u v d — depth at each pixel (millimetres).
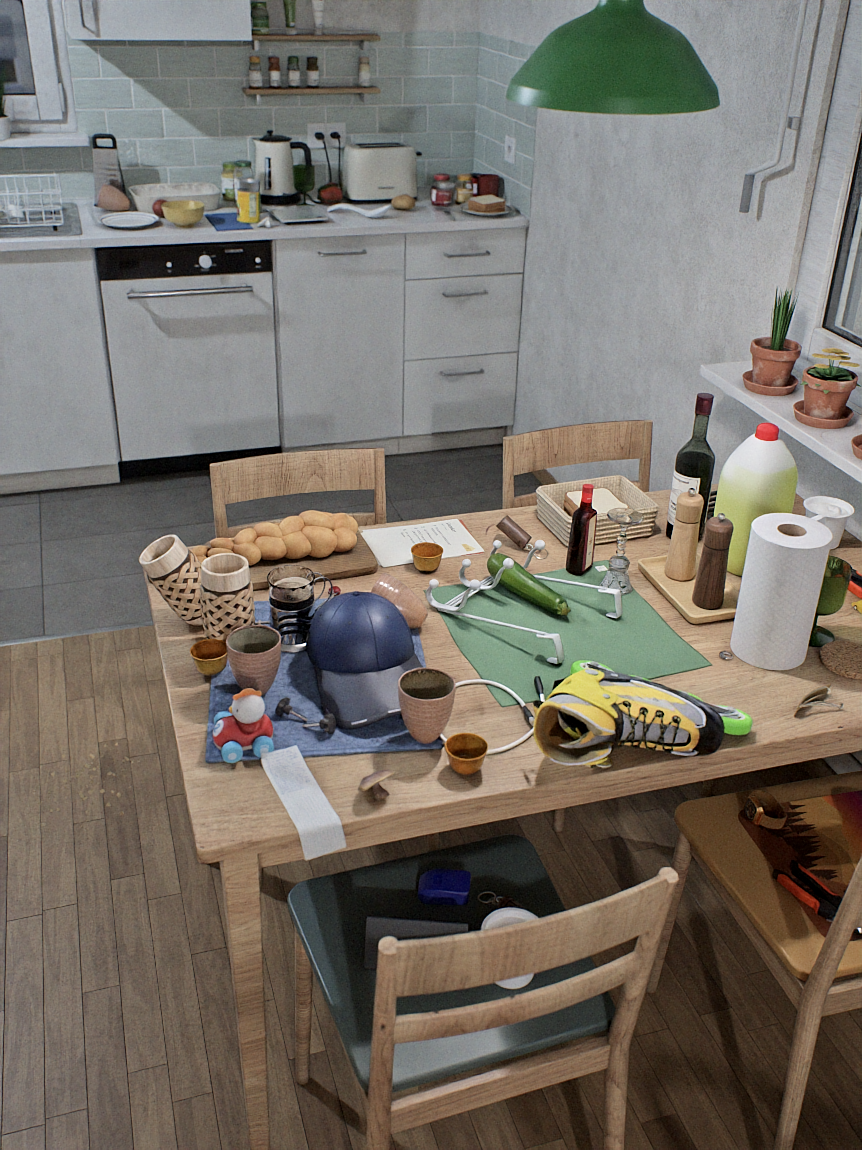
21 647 3234
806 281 2612
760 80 2687
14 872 2477
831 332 2582
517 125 4088
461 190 4232
